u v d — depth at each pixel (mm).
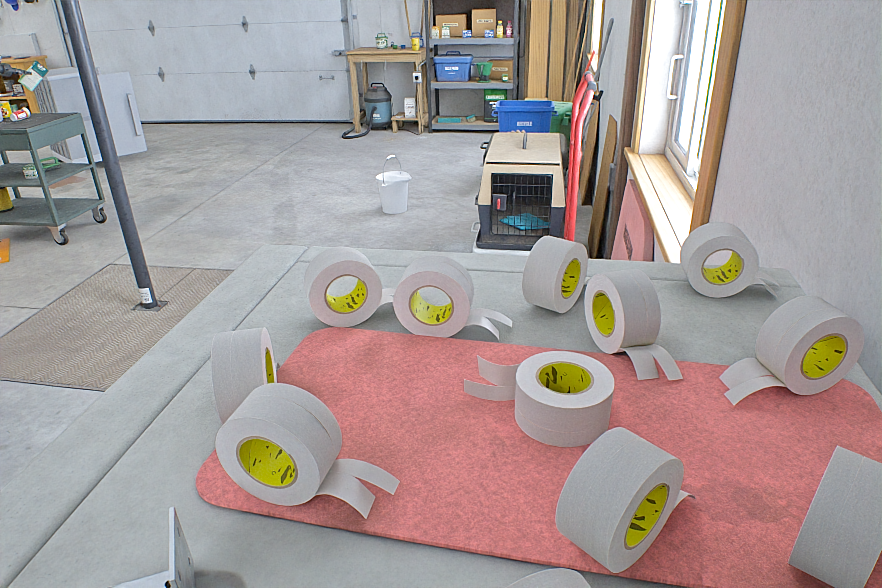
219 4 6737
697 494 381
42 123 3706
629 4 2804
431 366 518
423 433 442
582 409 409
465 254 735
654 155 2289
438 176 5116
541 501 381
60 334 2917
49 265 3696
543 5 5982
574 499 315
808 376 456
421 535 360
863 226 639
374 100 6563
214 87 7215
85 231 4210
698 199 1298
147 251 3845
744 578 325
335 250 579
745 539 348
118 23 7030
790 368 448
